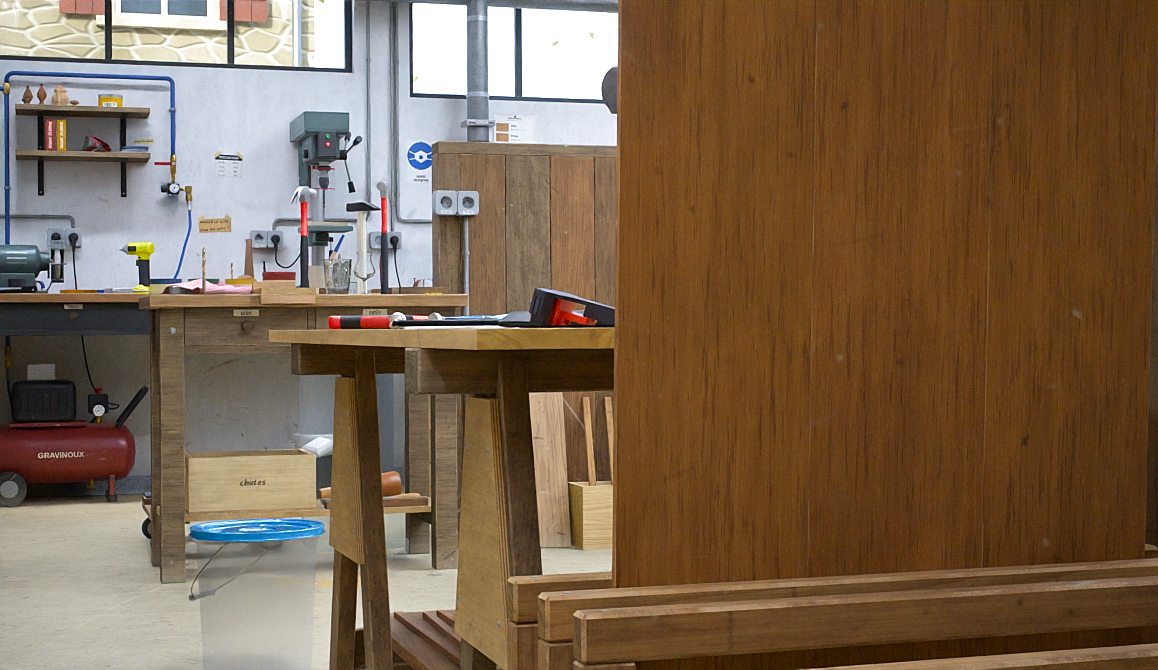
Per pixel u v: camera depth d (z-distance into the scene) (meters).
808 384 1.390
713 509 1.370
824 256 1.389
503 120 8.097
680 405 1.357
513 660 1.394
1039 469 1.459
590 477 5.681
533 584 1.396
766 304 1.375
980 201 1.429
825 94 1.382
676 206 1.348
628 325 1.341
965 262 1.428
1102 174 1.463
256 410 7.741
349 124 7.878
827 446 1.398
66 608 4.442
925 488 1.427
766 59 1.365
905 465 1.420
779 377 1.382
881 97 1.397
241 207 7.728
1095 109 1.458
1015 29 1.431
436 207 5.560
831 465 1.400
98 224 7.540
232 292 4.990
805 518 1.395
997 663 1.039
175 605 4.478
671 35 1.340
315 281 5.366
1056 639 1.472
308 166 7.684
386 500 5.133
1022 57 1.435
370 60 7.892
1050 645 1.470
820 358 1.392
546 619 1.307
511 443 1.672
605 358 1.736
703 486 1.367
